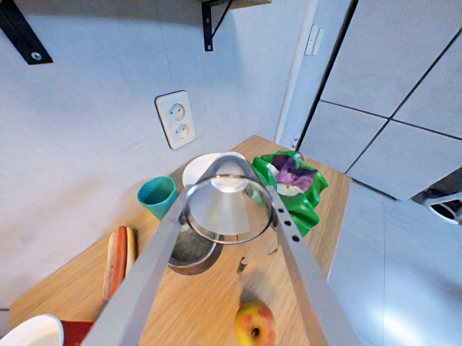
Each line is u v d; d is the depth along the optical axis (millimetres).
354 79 1022
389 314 681
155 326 183
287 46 486
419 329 629
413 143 973
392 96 926
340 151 1393
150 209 241
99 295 204
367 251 937
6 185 141
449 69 696
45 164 162
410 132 955
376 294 751
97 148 203
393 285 779
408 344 592
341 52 985
